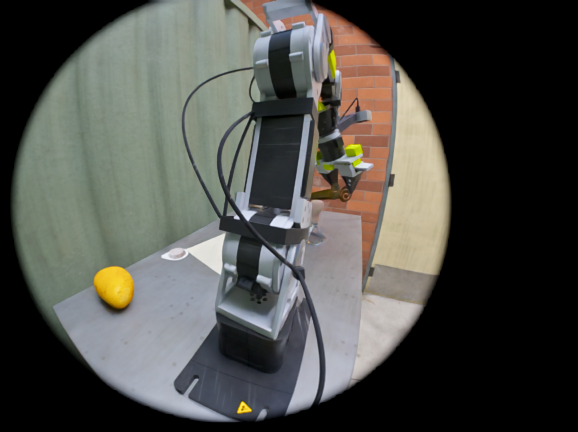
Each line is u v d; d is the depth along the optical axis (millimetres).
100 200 411
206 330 274
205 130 675
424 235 1240
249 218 205
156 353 236
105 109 380
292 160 203
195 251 498
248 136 910
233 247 194
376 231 1440
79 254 375
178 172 581
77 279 374
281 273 179
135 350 238
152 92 489
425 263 1266
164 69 482
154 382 196
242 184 924
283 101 209
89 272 403
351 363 205
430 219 1193
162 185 565
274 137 216
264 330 183
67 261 355
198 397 175
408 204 1267
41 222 309
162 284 377
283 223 187
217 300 216
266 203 215
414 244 1296
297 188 197
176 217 599
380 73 1141
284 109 208
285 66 189
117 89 392
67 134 344
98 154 385
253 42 855
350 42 1175
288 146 206
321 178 1583
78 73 330
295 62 182
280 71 194
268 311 204
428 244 1231
